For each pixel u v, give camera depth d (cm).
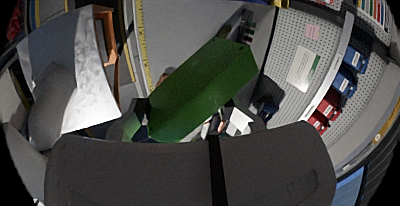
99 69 32.1
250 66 9.1
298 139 6.2
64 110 19.5
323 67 44.2
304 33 48.2
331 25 33.0
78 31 21.9
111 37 72.9
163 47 35.8
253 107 98.5
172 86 10.8
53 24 14.4
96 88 34.2
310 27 43.8
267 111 74.6
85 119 35.8
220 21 41.4
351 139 24.4
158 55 36.3
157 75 39.9
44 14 29.5
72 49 23.0
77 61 25.8
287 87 67.6
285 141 6.2
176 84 10.6
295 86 62.3
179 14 32.5
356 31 19.9
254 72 9.6
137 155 5.1
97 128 122.5
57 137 12.8
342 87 25.8
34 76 14.2
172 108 8.7
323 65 43.9
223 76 8.4
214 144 6.0
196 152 5.7
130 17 89.4
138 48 31.7
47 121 11.1
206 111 9.3
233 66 8.4
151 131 8.4
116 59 84.0
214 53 10.3
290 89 66.0
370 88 19.3
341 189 67.3
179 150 5.7
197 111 8.9
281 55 65.4
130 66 114.3
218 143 6.1
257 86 96.5
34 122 7.6
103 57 69.0
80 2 52.6
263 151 5.8
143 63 34.9
